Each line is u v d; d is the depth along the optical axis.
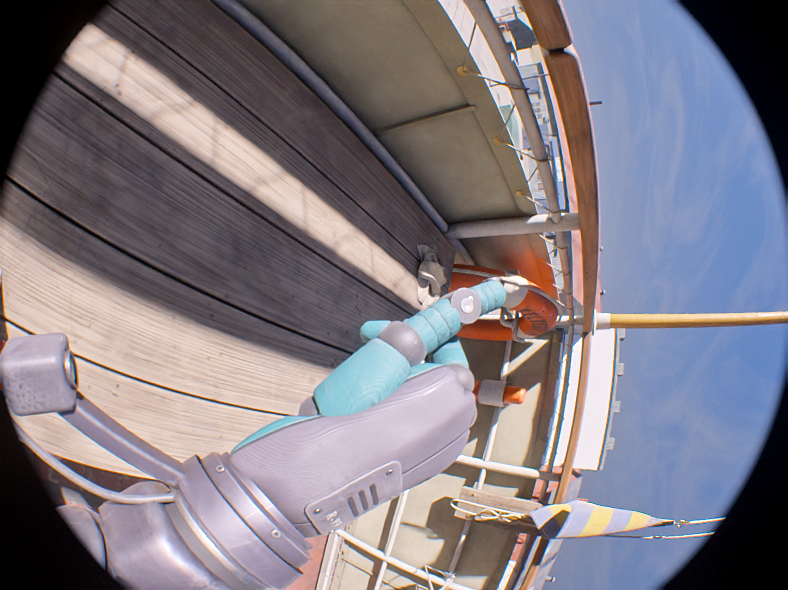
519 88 0.309
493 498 0.930
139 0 0.126
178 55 0.197
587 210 0.412
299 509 0.080
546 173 0.443
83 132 0.135
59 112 0.106
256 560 0.058
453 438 0.117
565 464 0.828
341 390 0.106
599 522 0.557
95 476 0.476
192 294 0.248
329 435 0.094
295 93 0.336
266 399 0.311
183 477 0.071
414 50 0.324
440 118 0.429
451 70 0.340
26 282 0.105
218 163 0.263
